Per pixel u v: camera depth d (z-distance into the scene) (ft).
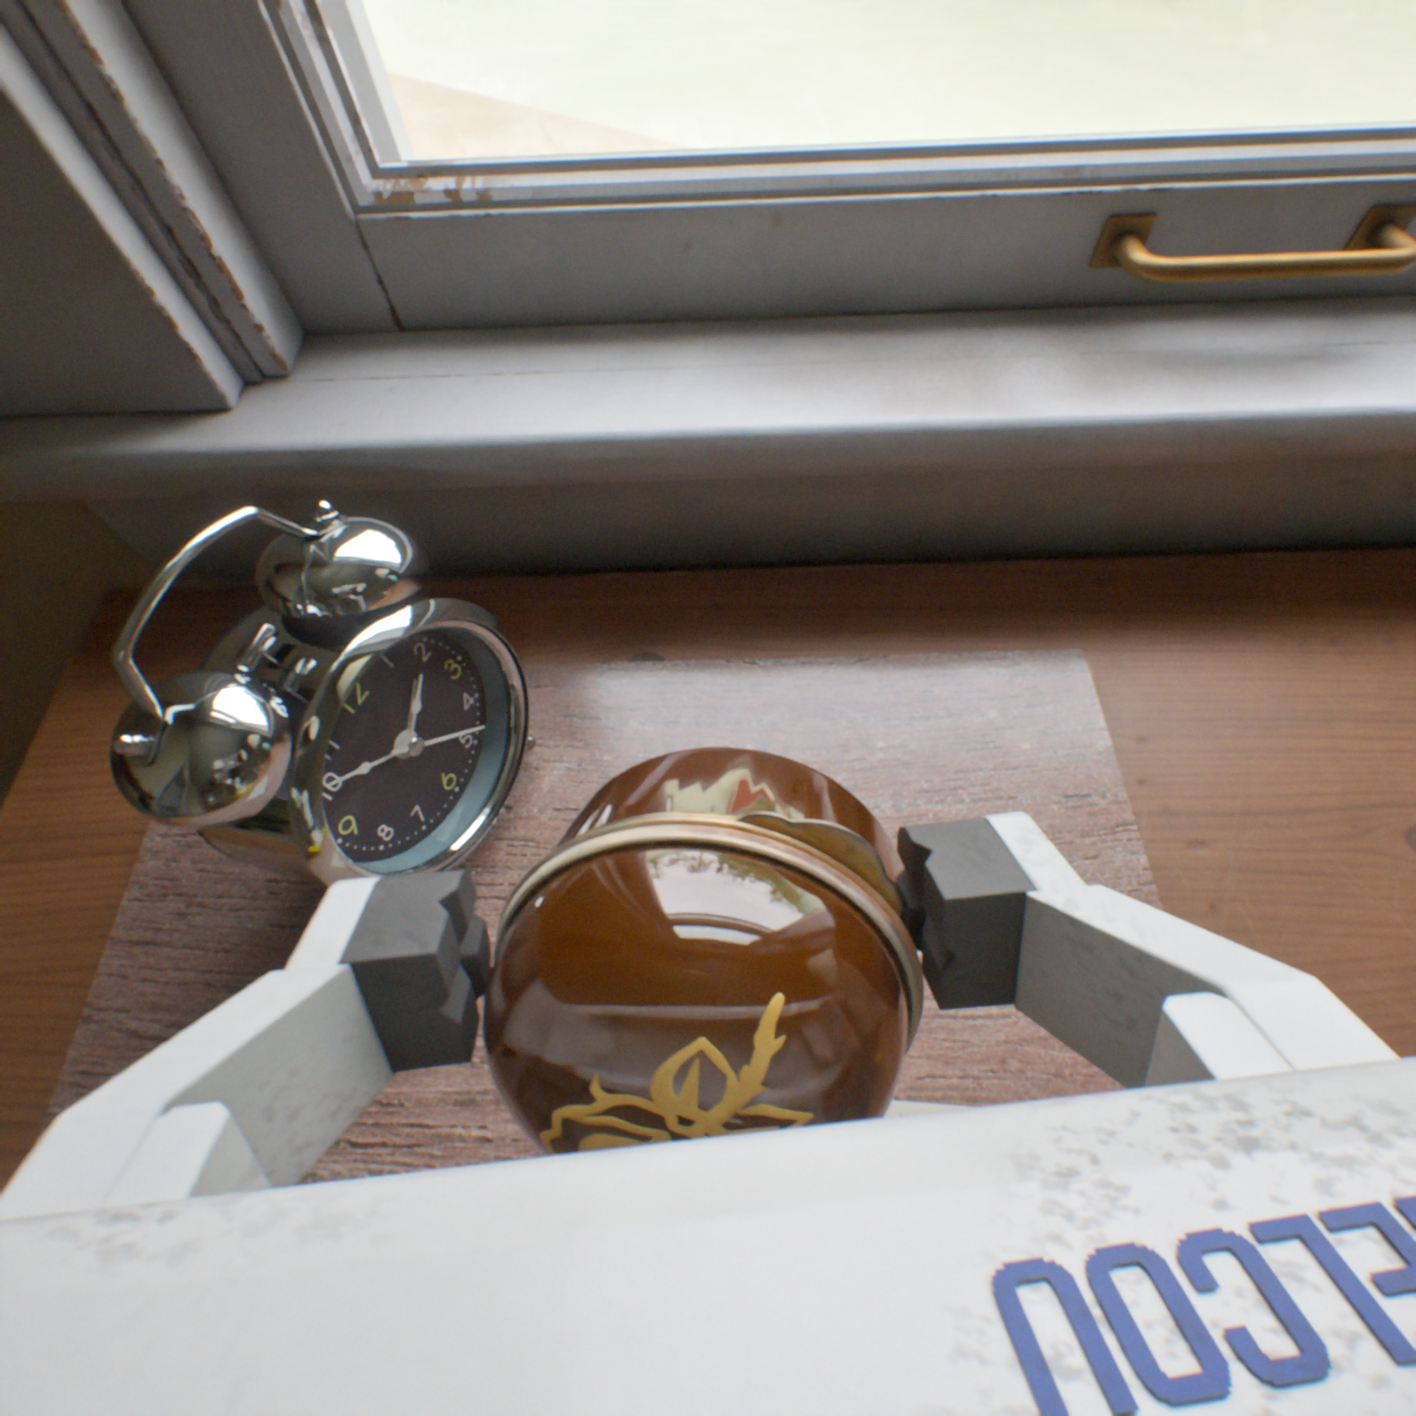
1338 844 1.075
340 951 0.281
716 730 1.183
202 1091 0.233
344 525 0.833
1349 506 1.308
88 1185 0.202
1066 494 1.270
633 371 1.112
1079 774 1.132
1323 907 1.033
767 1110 0.261
